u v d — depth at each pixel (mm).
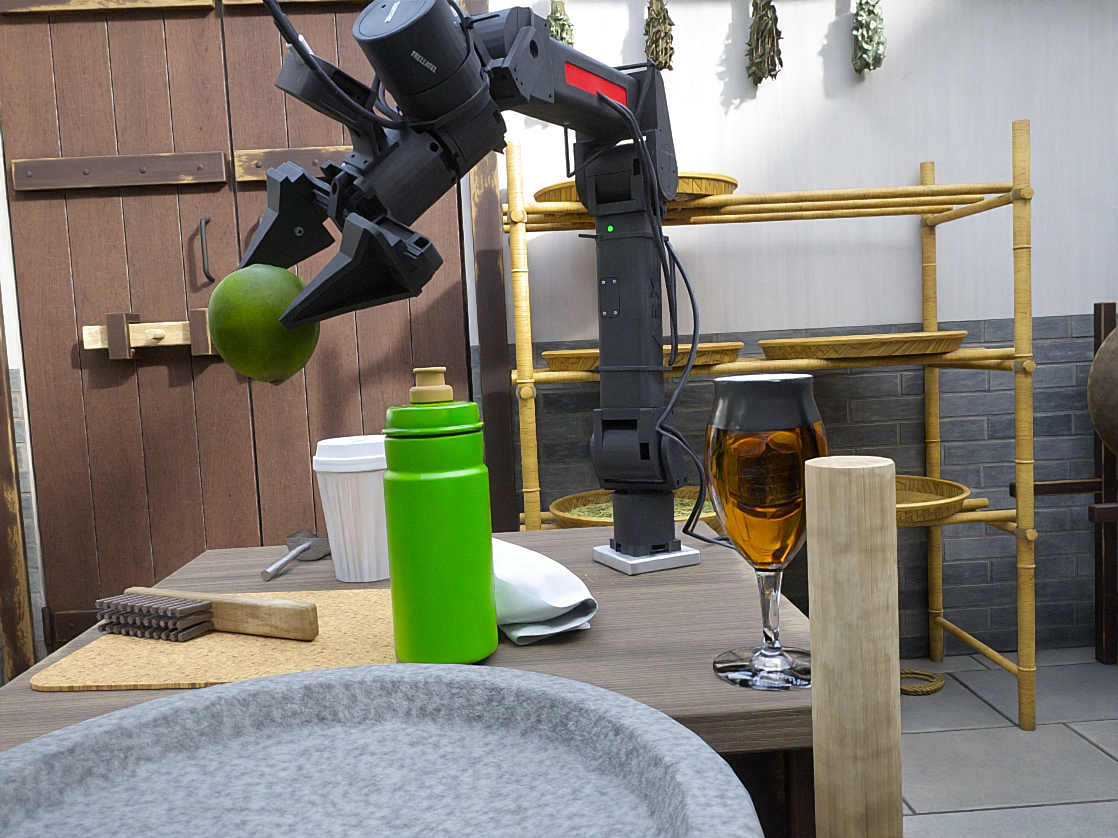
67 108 2458
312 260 2517
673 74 2516
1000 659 2269
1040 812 1803
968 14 2540
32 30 2439
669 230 2548
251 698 417
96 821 351
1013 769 1981
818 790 306
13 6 2404
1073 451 2648
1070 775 1943
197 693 418
